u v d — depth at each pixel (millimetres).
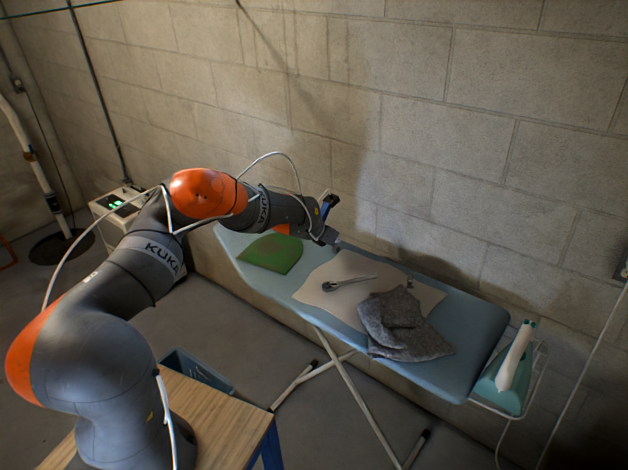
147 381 741
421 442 1833
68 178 3433
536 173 1144
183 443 931
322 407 2012
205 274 2792
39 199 3313
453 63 1141
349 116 1442
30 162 2925
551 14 954
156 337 2408
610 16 893
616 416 1354
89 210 3562
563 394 1442
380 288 1390
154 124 2274
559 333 1338
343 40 1316
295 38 1426
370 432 1903
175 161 2325
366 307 1276
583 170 1068
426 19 1130
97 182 3212
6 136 3001
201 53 1760
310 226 1273
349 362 2201
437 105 1226
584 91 986
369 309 1265
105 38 2167
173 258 876
